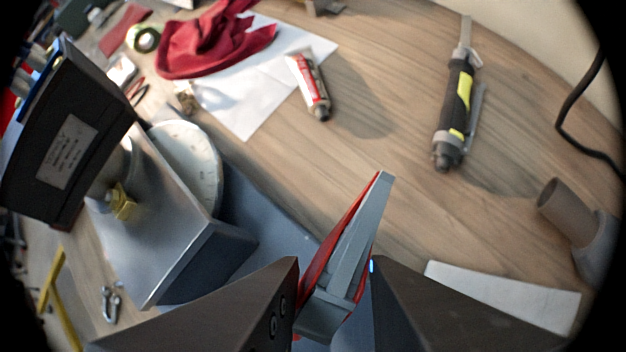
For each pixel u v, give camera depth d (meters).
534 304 0.176
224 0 0.407
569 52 0.208
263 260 0.235
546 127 0.236
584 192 0.199
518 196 0.224
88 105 0.126
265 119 0.321
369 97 0.299
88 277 0.311
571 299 0.161
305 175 0.286
